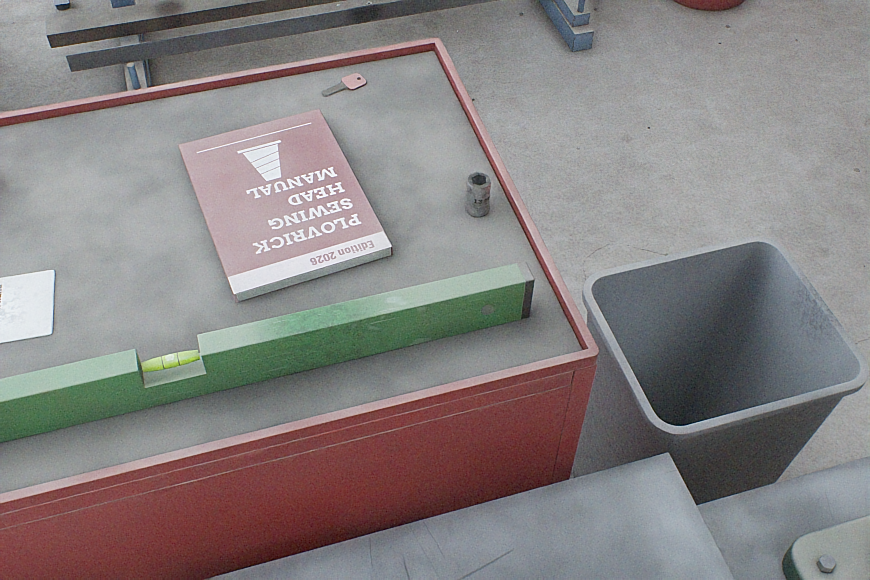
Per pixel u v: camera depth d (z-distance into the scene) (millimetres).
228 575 819
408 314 769
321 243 862
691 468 1398
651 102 2515
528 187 2305
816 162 2370
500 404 802
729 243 1482
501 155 2378
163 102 1006
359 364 791
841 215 2252
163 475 733
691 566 827
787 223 2234
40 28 2704
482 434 832
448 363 792
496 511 859
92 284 844
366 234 870
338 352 780
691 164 2362
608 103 2511
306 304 832
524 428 846
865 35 2714
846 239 2203
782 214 2253
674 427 1267
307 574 820
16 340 804
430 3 2579
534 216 2242
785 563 1044
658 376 1688
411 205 911
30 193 917
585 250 2174
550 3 2726
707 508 1104
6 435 735
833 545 1033
